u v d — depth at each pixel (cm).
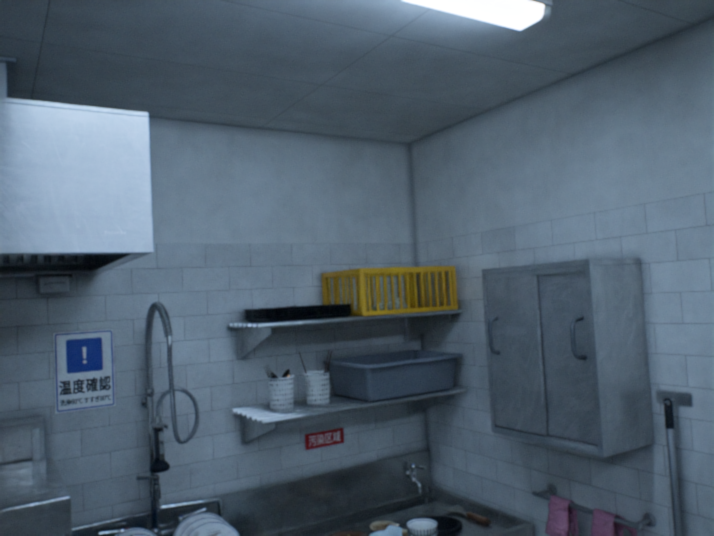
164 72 204.0
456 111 265.8
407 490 300.6
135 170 154.6
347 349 291.3
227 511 254.0
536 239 246.1
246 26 173.5
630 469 211.9
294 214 282.0
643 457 207.6
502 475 265.3
